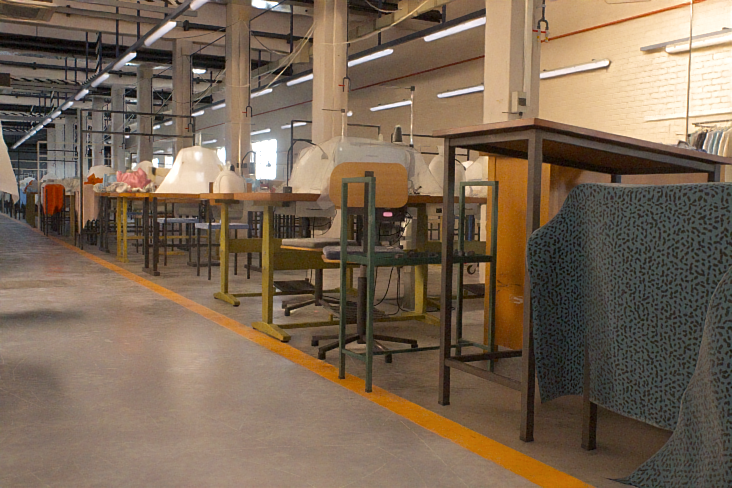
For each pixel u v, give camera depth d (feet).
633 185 7.106
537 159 7.435
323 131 30.970
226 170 16.767
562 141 7.582
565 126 7.452
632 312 6.674
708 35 29.274
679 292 6.273
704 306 6.078
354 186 11.015
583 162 9.716
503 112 18.838
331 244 15.411
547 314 7.381
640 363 6.655
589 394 7.339
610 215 6.881
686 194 6.200
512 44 20.519
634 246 6.637
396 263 9.500
